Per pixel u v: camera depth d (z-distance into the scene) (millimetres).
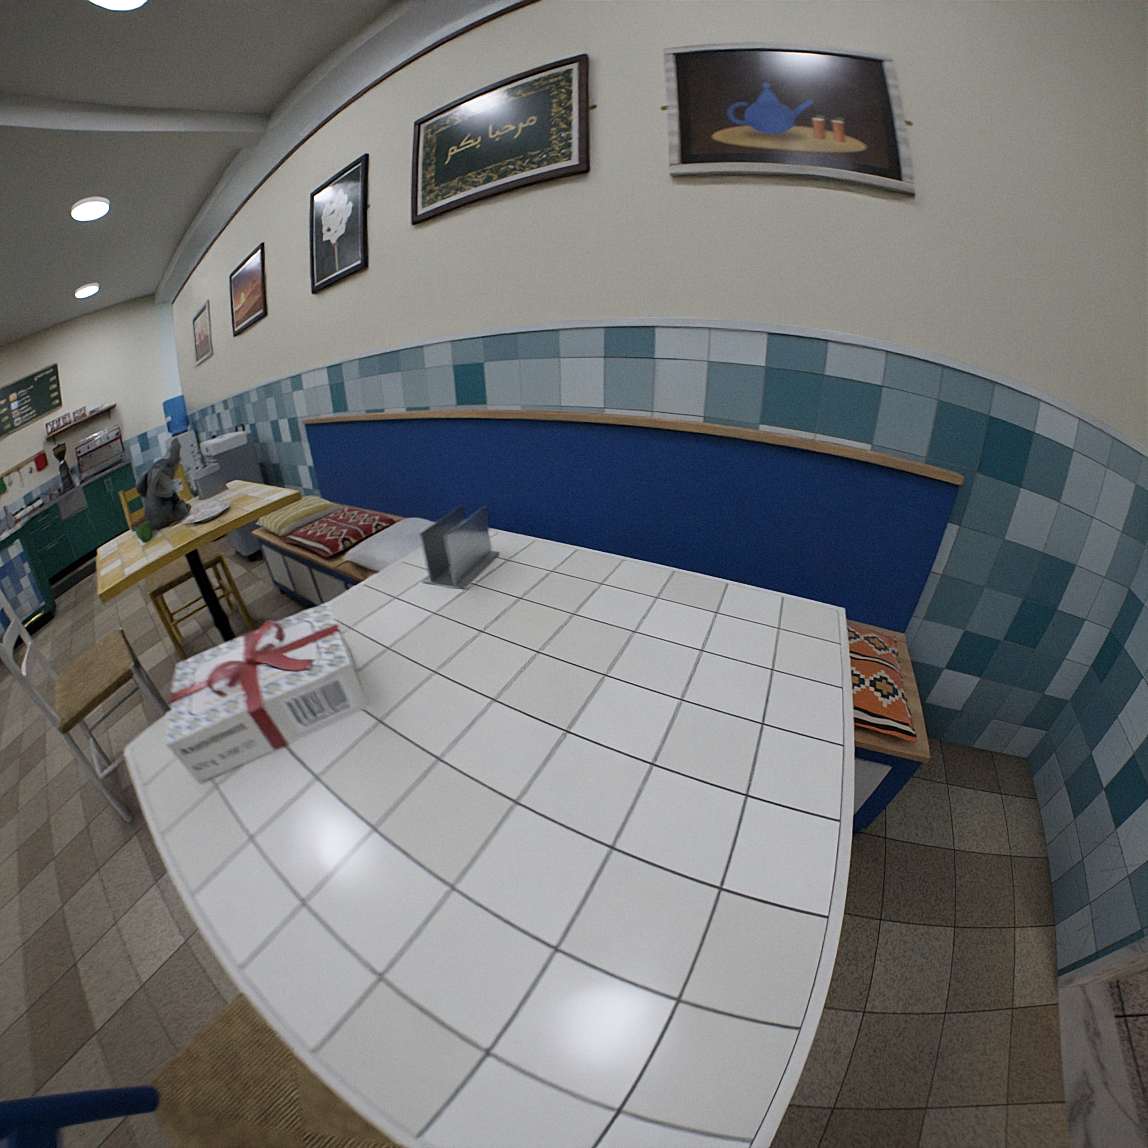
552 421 1209
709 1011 158
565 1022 157
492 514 1502
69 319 1489
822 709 371
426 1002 159
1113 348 341
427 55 628
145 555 734
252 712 290
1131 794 326
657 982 179
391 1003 154
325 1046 112
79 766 732
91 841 523
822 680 407
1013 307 497
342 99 1046
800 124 508
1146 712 364
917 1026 360
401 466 1618
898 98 323
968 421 700
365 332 1406
